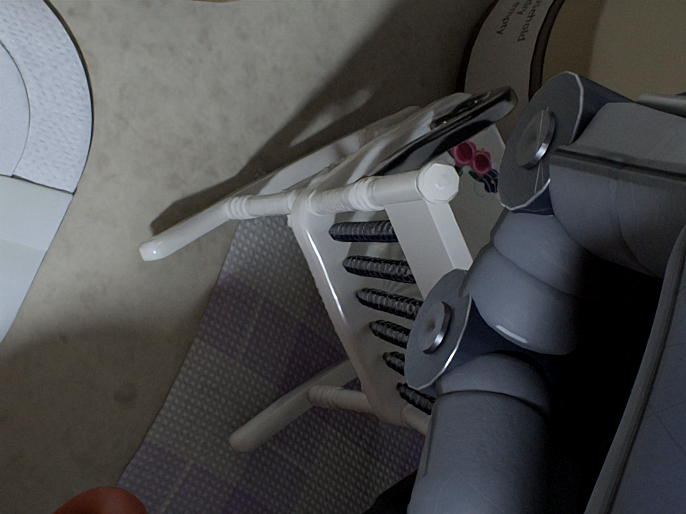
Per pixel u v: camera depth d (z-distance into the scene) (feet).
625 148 0.394
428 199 0.634
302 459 0.977
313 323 0.982
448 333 0.449
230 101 0.954
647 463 0.289
